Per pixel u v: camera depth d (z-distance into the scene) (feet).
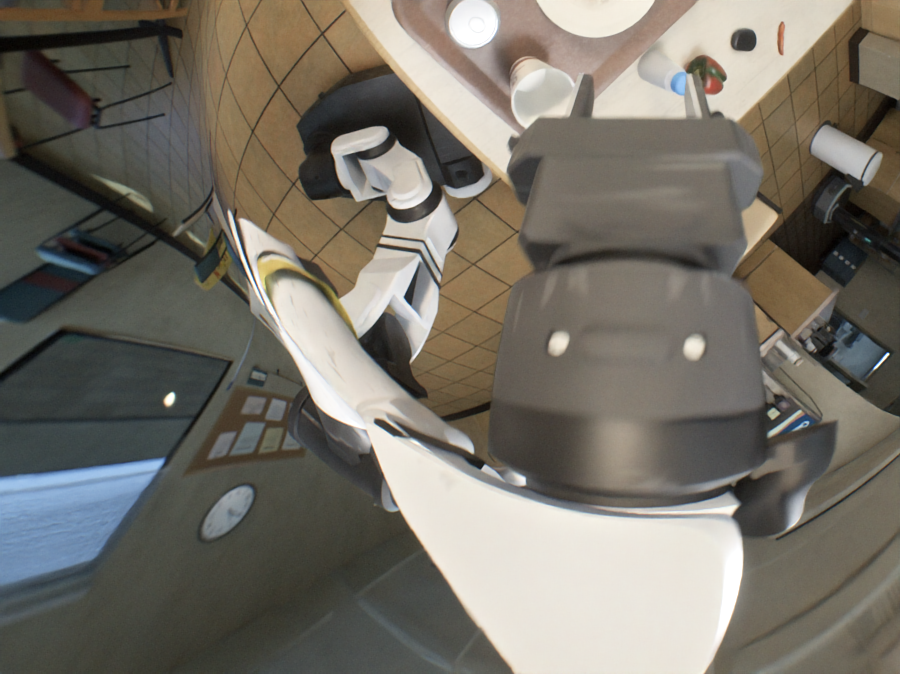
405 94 3.055
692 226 0.367
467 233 4.549
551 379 0.193
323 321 0.230
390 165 2.462
